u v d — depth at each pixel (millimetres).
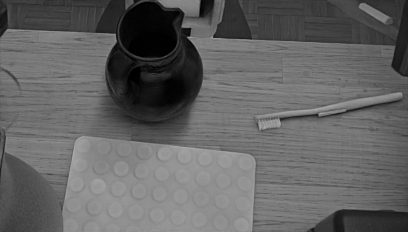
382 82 716
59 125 693
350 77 718
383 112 700
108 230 640
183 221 644
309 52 732
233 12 1605
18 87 713
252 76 719
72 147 682
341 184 664
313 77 718
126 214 647
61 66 724
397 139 686
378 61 727
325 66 724
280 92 710
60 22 1788
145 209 649
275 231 643
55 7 1809
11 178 457
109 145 679
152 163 671
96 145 679
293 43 737
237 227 641
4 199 428
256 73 720
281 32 1774
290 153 679
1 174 419
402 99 706
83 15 1798
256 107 702
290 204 655
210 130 690
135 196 655
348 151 680
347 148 681
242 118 697
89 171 667
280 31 1775
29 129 691
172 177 664
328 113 690
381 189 662
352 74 720
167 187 659
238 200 653
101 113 699
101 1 1818
